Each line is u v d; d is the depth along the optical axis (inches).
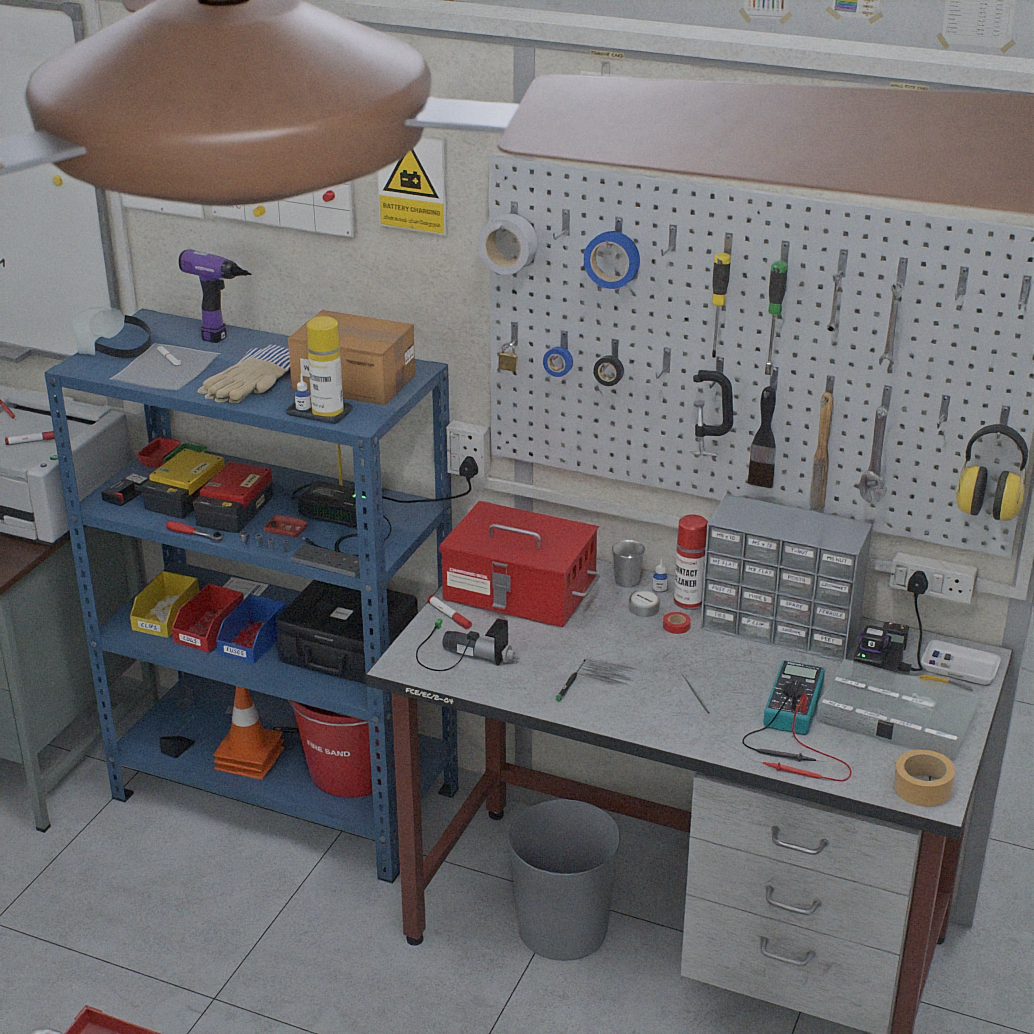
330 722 153.23
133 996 145.72
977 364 125.94
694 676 133.70
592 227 133.37
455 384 146.76
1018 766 172.00
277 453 158.70
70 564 160.91
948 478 131.32
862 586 135.85
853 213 124.24
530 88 35.13
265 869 159.44
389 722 149.19
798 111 33.72
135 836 163.58
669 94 34.60
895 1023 131.90
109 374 143.98
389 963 148.89
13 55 148.36
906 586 136.39
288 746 166.07
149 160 32.43
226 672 153.37
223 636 155.94
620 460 142.74
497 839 162.89
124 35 34.18
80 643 165.15
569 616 140.51
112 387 142.21
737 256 129.57
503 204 135.59
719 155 32.43
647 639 138.18
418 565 158.28
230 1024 142.92
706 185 127.98
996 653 136.17
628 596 143.76
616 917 153.65
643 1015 143.51
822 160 32.07
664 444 140.24
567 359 138.06
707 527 134.33
